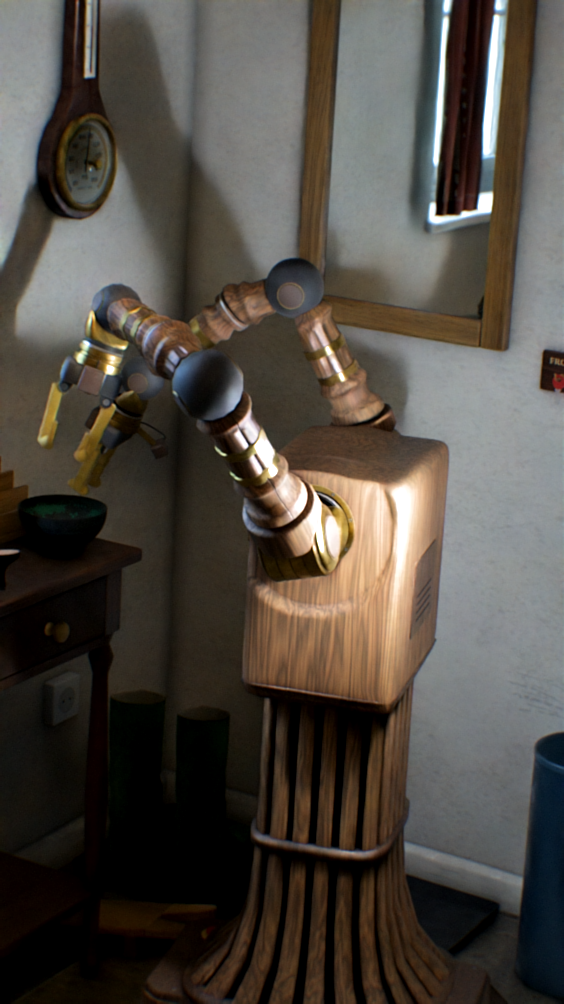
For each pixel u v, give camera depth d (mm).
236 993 3333
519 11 3769
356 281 4064
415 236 3980
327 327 3375
